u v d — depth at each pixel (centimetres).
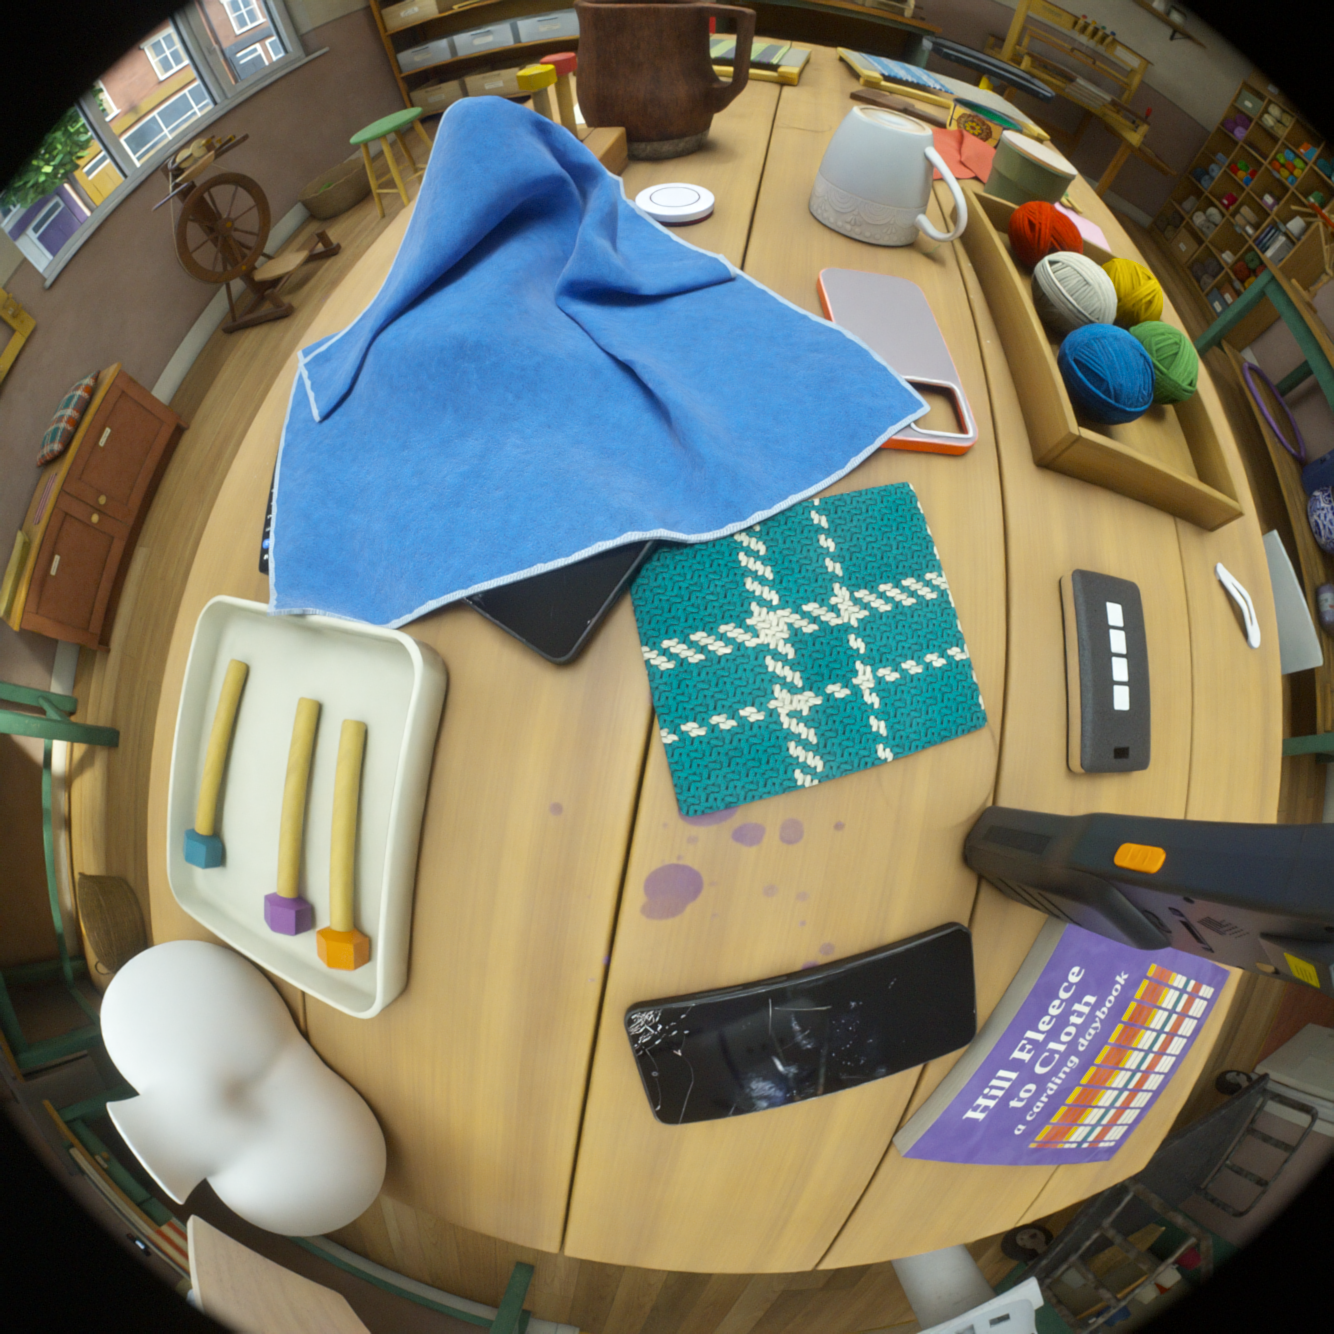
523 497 22.1
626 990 19.4
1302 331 51.4
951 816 20.8
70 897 78.5
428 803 21.0
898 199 23.9
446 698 22.0
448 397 22.5
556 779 21.3
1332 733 61.2
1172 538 23.8
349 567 22.6
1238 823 6.8
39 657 77.5
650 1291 60.2
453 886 20.3
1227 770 20.7
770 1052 17.9
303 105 86.4
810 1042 17.9
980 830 19.4
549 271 24.1
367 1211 63.4
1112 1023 16.3
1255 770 20.5
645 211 27.6
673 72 21.5
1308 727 91.1
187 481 109.7
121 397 77.8
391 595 22.4
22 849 57.8
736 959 19.7
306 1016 18.4
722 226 28.6
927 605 22.3
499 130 15.7
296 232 139.7
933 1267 27.5
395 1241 60.2
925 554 22.7
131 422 86.3
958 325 26.7
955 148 32.2
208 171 69.4
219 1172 6.0
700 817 21.0
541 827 20.9
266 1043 14.4
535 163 18.0
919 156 20.3
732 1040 18.0
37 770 74.0
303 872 19.7
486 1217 15.5
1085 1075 15.6
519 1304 43.5
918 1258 31.1
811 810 21.0
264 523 22.1
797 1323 51.8
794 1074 17.6
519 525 21.8
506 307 21.6
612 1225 15.8
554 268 24.3
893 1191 16.0
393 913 17.8
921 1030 17.8
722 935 19.9
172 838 17.6
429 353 21.1
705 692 21.6
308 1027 18.2
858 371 23.9
